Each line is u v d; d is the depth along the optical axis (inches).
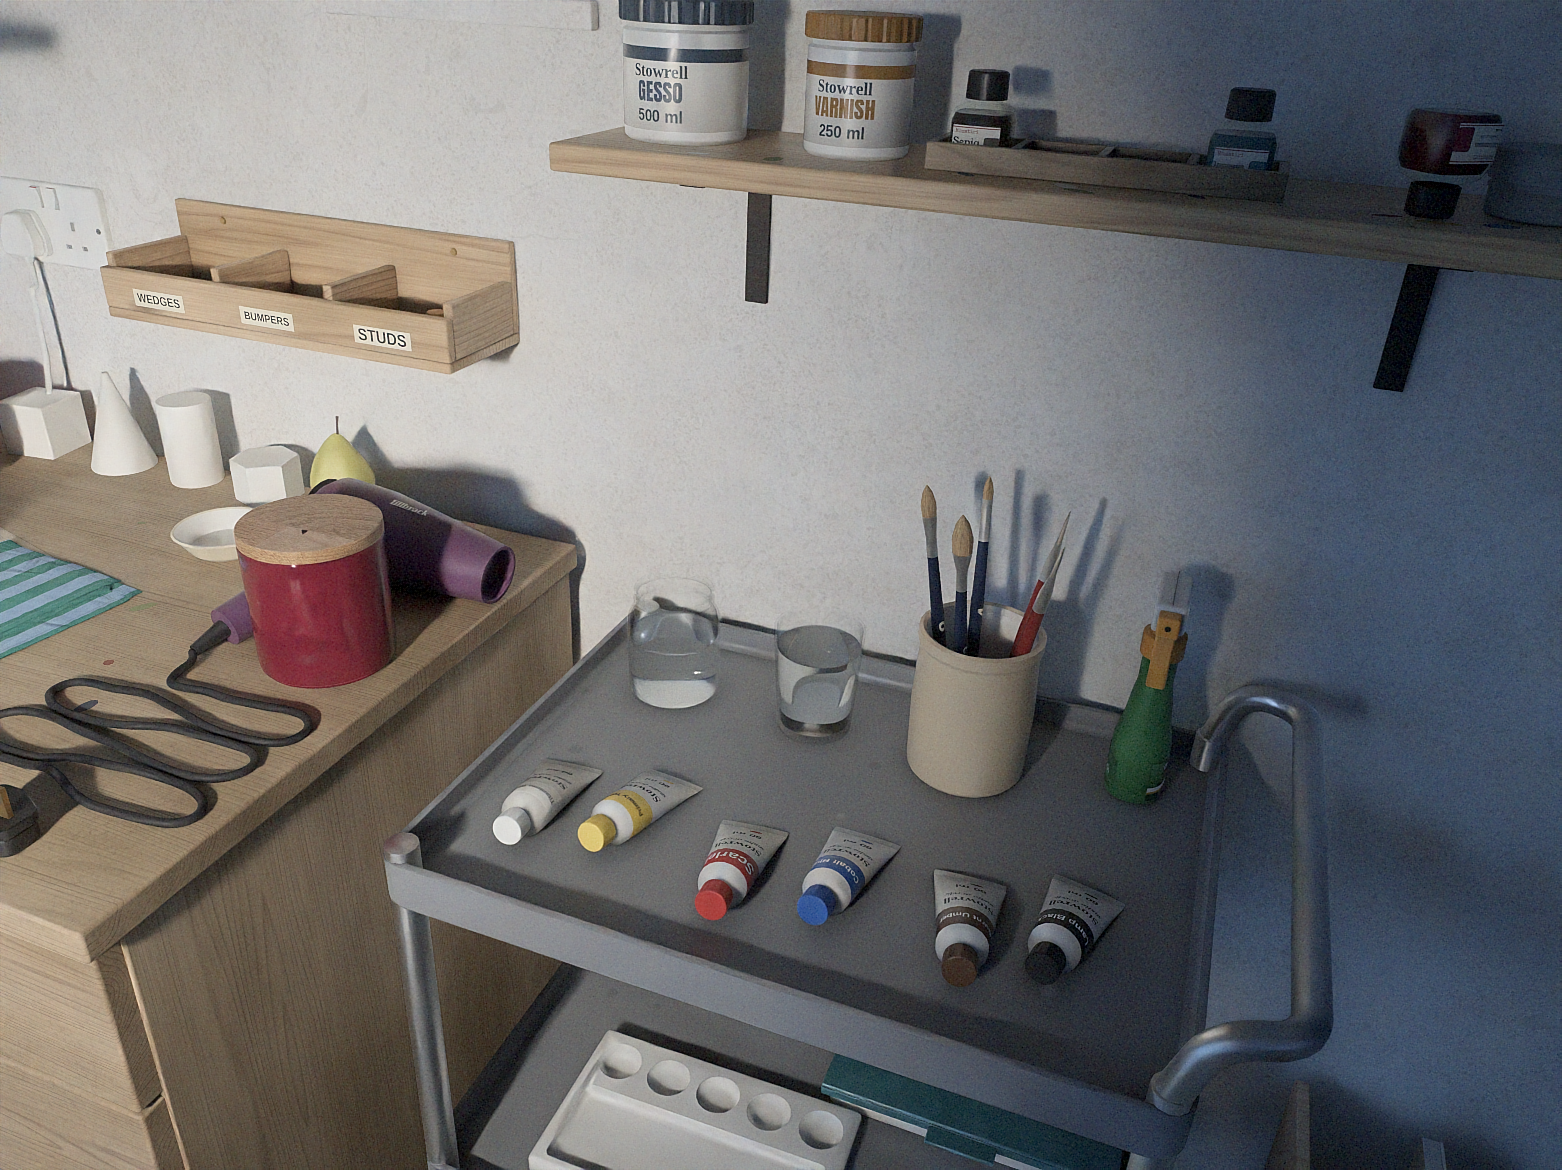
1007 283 37.63
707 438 43.94
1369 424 35.53
